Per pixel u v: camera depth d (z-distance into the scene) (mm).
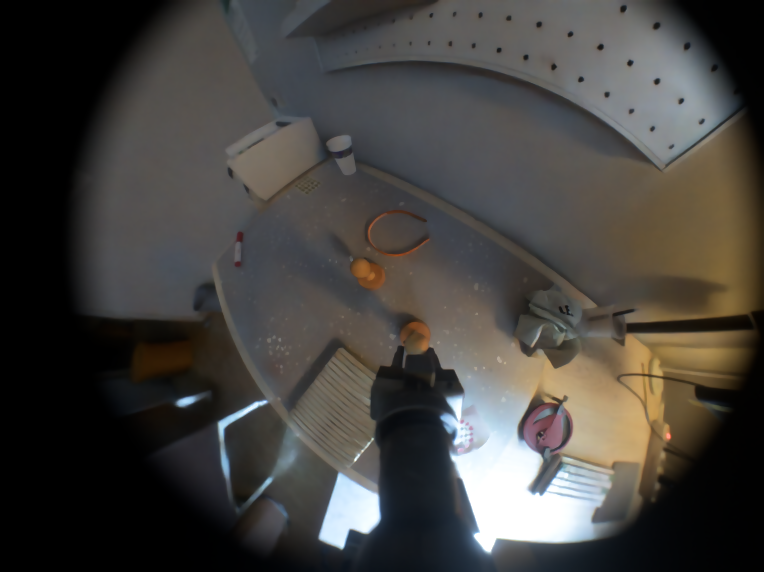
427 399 60
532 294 239
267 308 209
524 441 116
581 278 274
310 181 386
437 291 263
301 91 316
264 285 230
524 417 143
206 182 414
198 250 483
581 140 118
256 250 267
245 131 483
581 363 182
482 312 247
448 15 71
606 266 200
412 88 200
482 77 135
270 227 303
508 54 86
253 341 171
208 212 489
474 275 282
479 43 89
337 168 433
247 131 494
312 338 200
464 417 150
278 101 379
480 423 143
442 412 53
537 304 225
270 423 369
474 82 147
